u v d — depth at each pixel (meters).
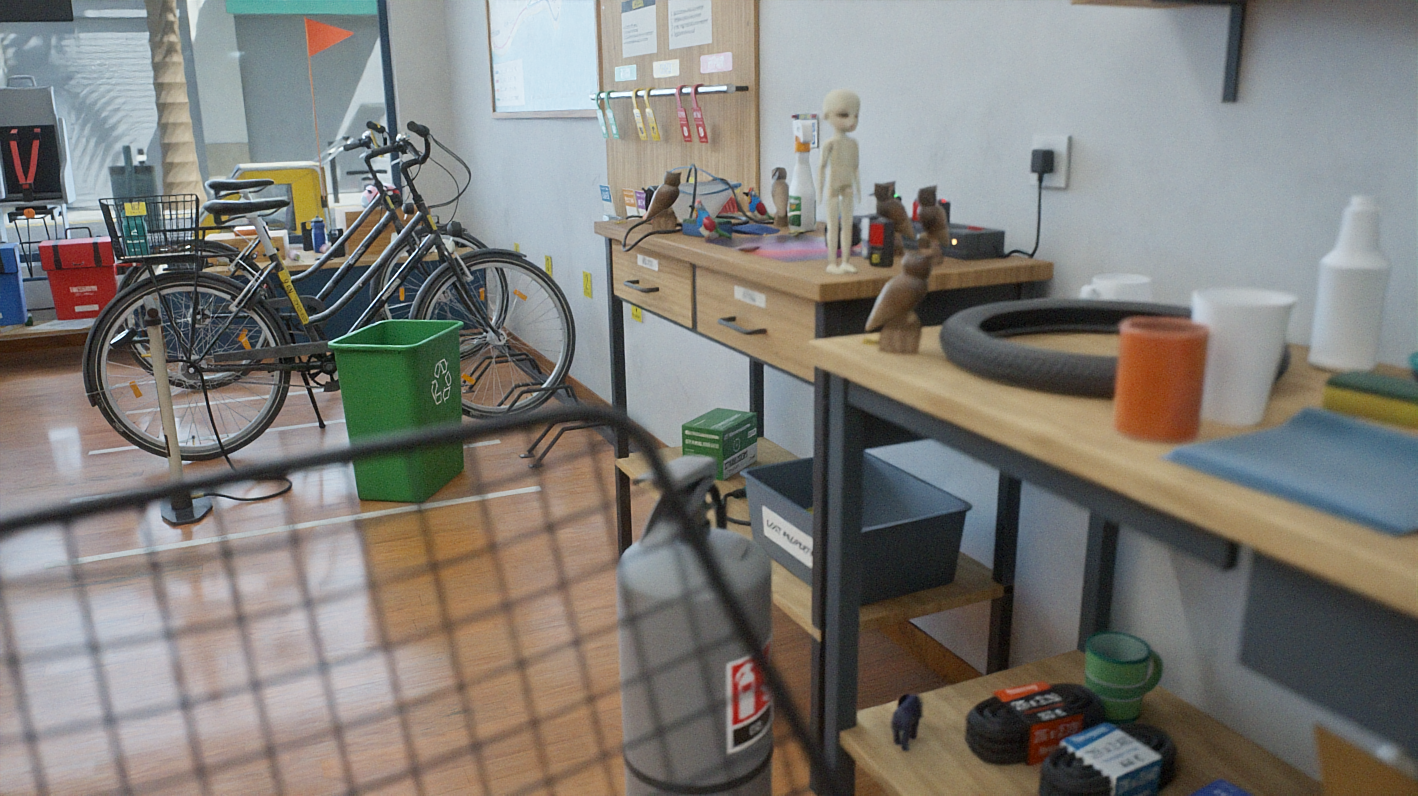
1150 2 1.377
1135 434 0.958
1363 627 0.750
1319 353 1.189
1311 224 1.312
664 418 3.525
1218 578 1.516
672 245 2.048
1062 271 1.732
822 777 0.611
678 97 2.875
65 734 2.021
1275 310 0.951
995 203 1.863
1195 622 1.565
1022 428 1.022
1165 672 1.631
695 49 2.896
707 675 0.618
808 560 1.859
